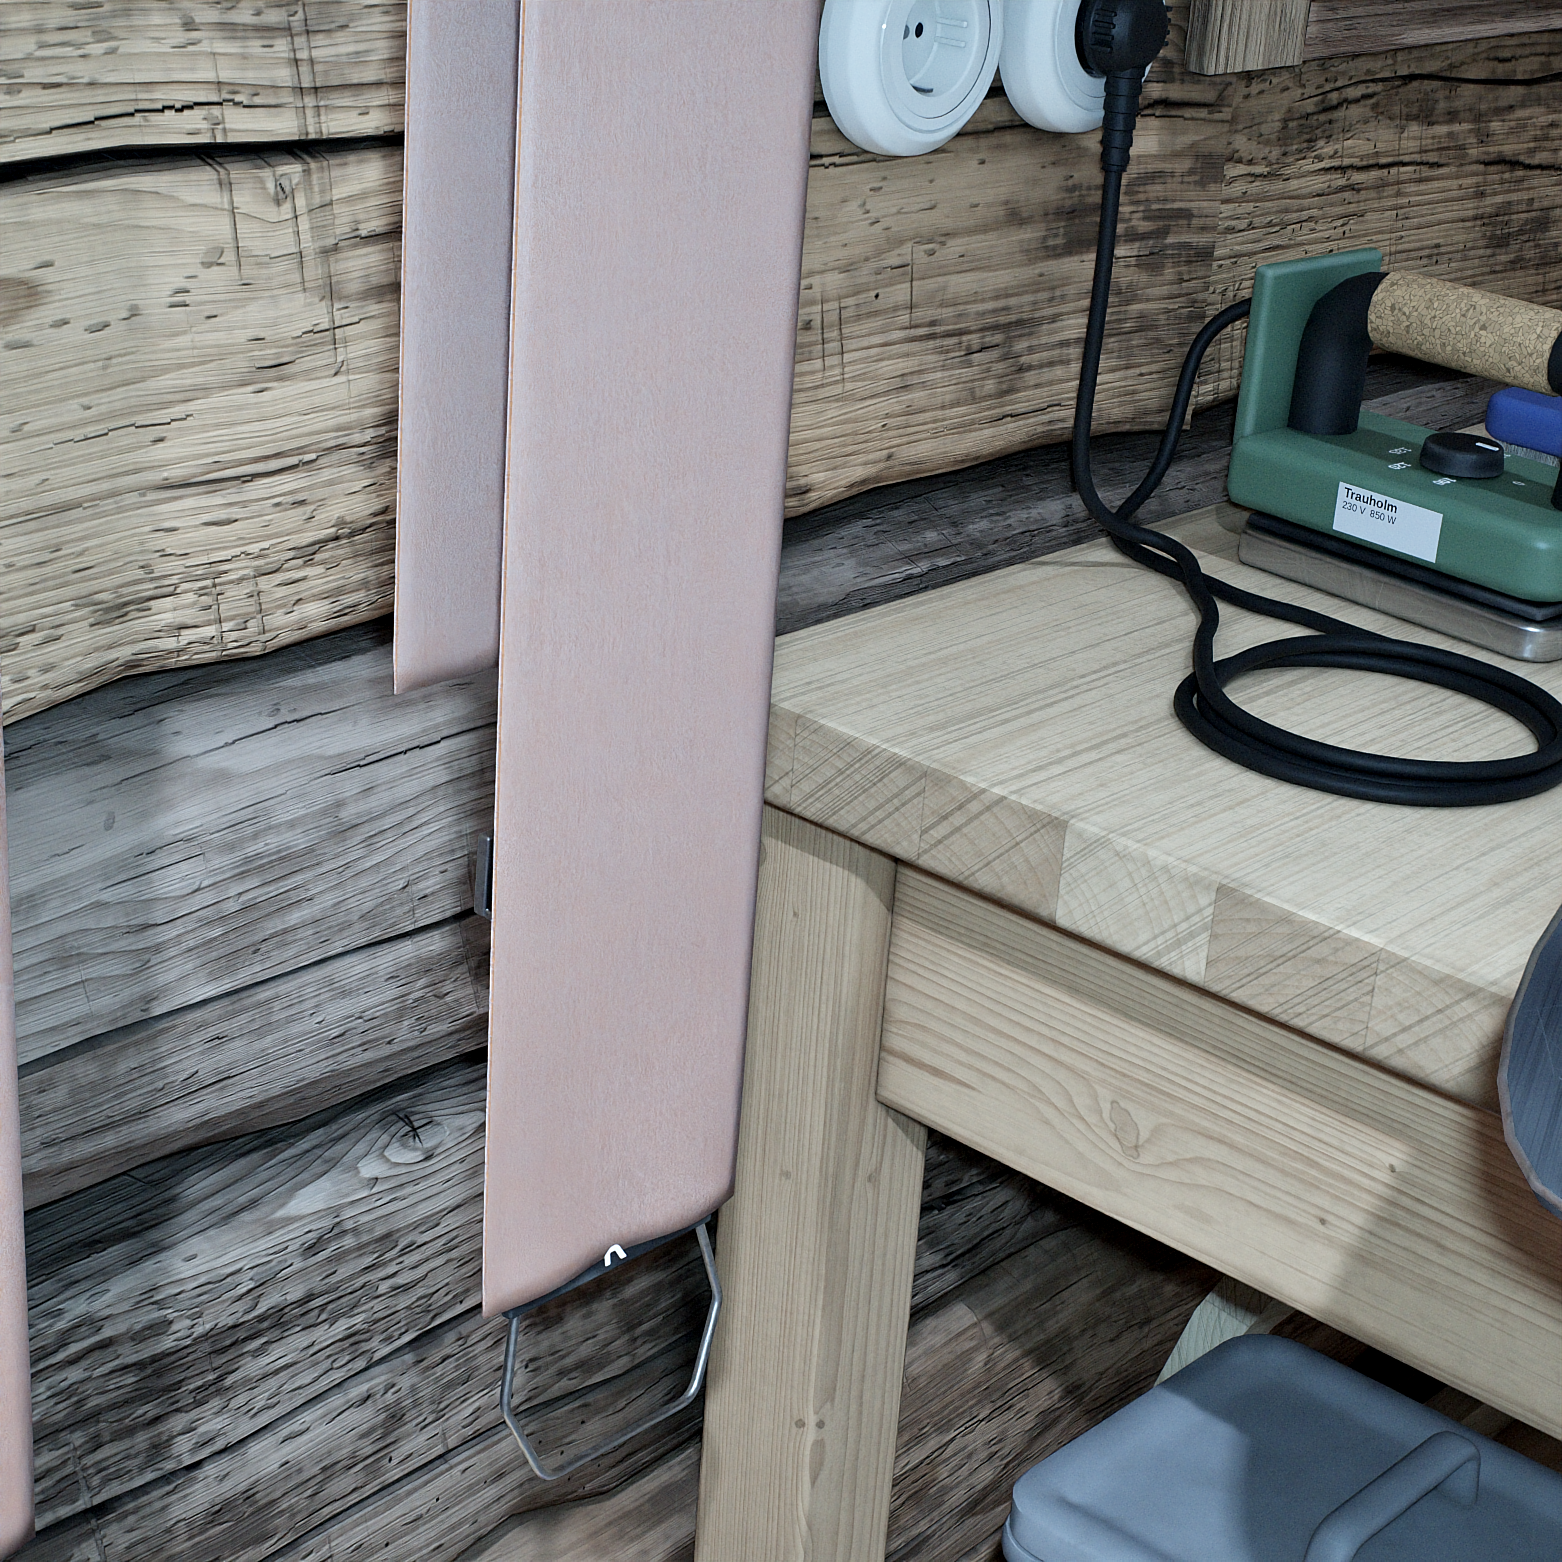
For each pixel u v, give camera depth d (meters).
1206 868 0.919
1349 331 1.189
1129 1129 1.029
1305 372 1.207
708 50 0.692
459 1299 1.099
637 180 0.688
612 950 0.772
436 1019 1.034
